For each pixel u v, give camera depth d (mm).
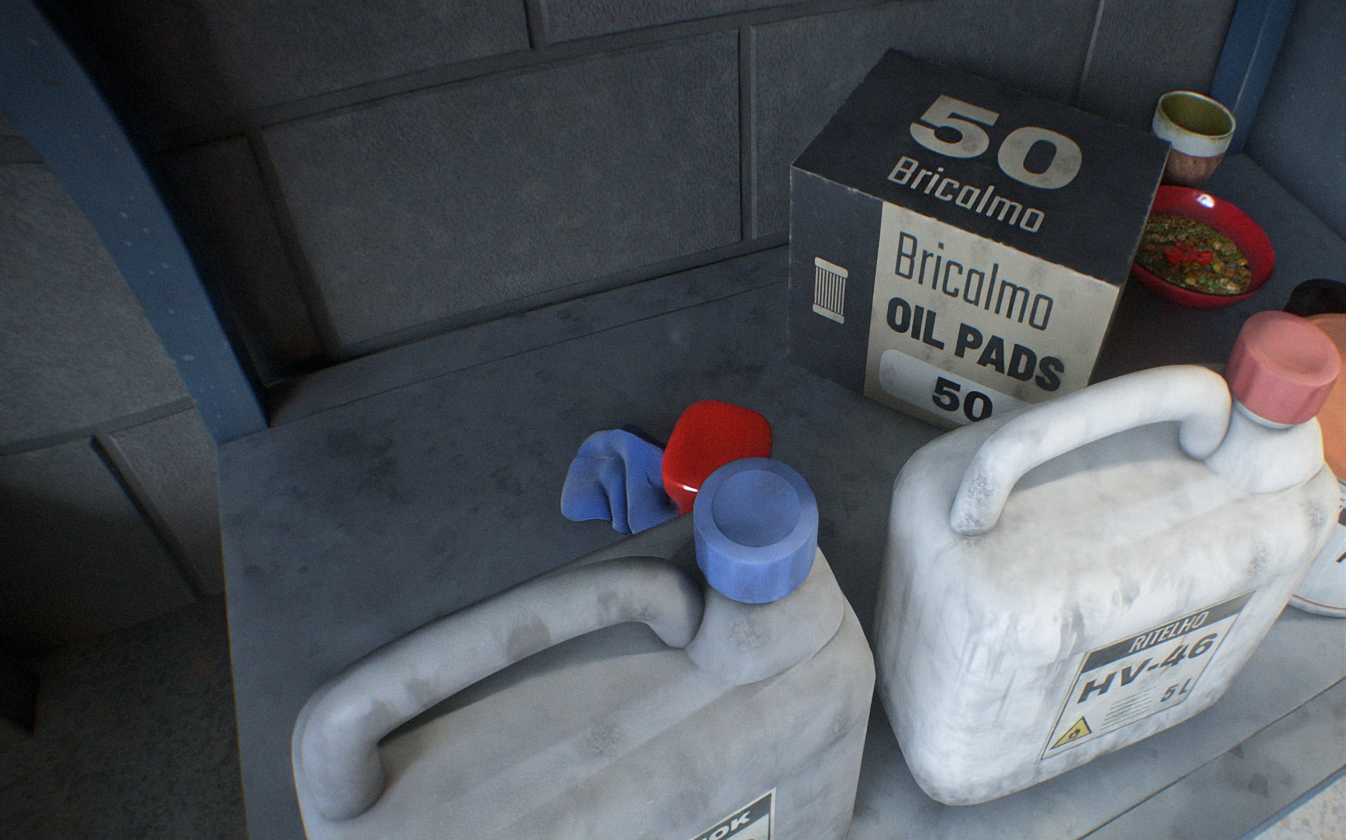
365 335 776
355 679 316
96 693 798
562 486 697
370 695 315
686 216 855
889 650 555
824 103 847
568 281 840
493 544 660
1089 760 583
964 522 448
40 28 494
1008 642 437
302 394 730
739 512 377
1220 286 856
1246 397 475
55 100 512
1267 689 644
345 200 693
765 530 372
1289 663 659
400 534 658
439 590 634
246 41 589
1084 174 694
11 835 724
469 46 666
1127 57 993
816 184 669
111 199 550
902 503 483
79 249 620
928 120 721
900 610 519
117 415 706
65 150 527
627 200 815
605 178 791
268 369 750
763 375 788
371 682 315
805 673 399
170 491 772
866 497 717
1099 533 459
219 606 862
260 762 550
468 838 345
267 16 585
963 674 463
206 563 839
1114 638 462
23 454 695
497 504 682
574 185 781
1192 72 1057
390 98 663
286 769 549
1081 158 707
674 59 751
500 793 356
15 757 760
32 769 755
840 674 404
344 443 703
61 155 528
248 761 549
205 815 745
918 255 668
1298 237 986
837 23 801
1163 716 589
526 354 778
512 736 370
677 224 856
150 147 569
